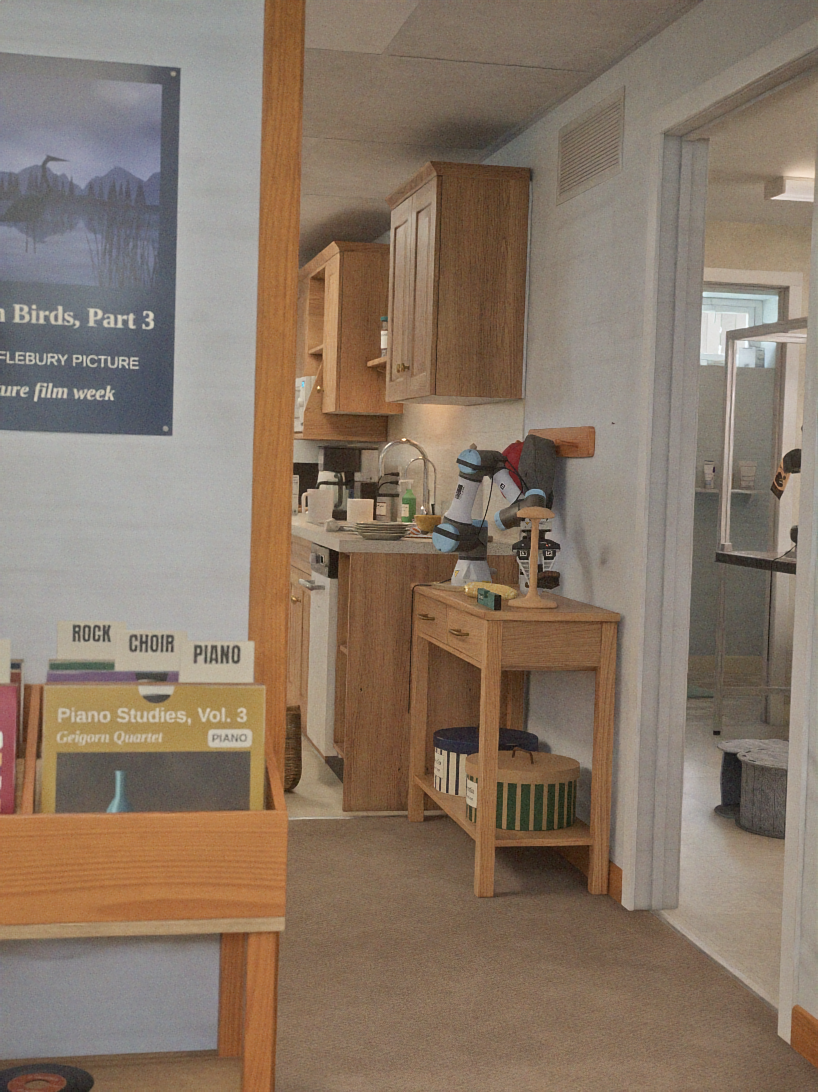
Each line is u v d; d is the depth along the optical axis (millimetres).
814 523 3268
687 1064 3193
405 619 5388
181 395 2665
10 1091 2498
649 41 4317
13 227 2594
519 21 4186
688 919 4221
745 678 9259
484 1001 3523
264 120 2656
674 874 4311
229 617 2701
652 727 4276
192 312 2662
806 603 3282
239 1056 2674
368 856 4782
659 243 4203
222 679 2393
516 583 5460
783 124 5311
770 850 5029
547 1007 3498
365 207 7284
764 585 9525
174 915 2249
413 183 5639
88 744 2304
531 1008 3488
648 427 4223
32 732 2449
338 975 3669
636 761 4266
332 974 3674
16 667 2555
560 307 5060
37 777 2346
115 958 2693
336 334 7357
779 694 7263
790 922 3327
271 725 2713
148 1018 2710
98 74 2610
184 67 2638
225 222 2665
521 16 4140
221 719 2343
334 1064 3130
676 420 4231
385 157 6087
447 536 4867
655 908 4292
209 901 2258
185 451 2672
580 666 4436
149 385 2652
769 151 5756
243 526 2698
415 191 5667
